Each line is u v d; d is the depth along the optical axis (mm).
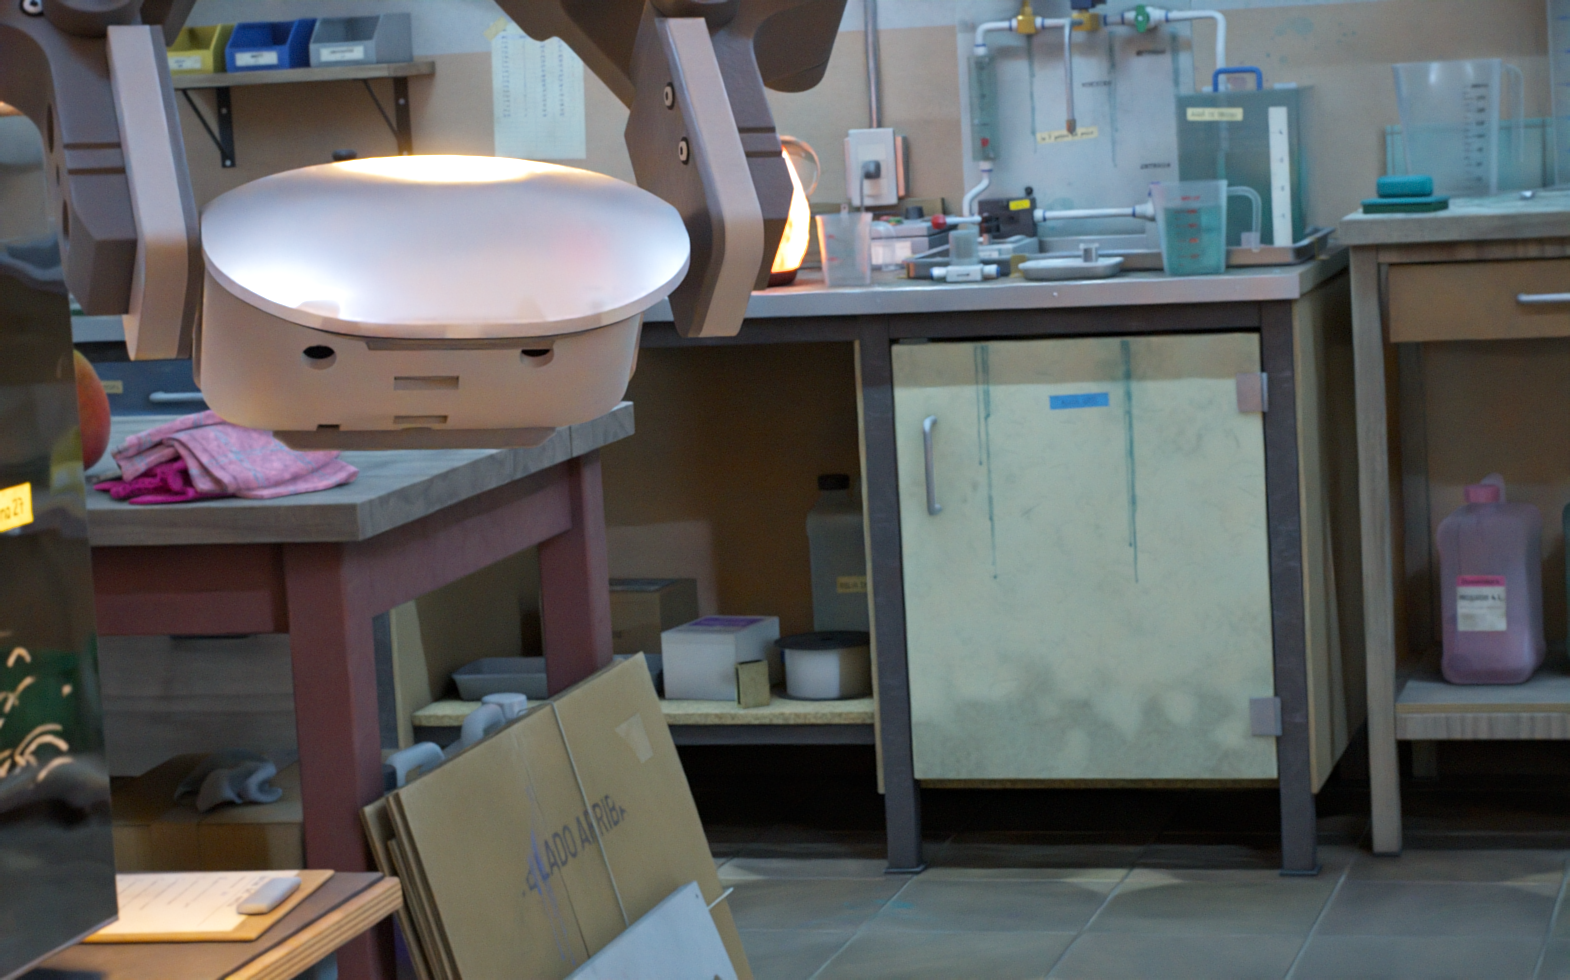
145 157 453
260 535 3393
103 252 451
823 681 5301
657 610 5649
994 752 5118
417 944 3440
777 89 515
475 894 3511
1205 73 5571
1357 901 4867
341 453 3774
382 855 3429
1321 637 5076
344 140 5950
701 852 4102
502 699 4004
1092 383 5012
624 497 5905
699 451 5861
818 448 5809
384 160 461
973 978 4592
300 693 3437
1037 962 4651
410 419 510
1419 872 5006
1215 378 4967
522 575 5842
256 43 5871
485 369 492
